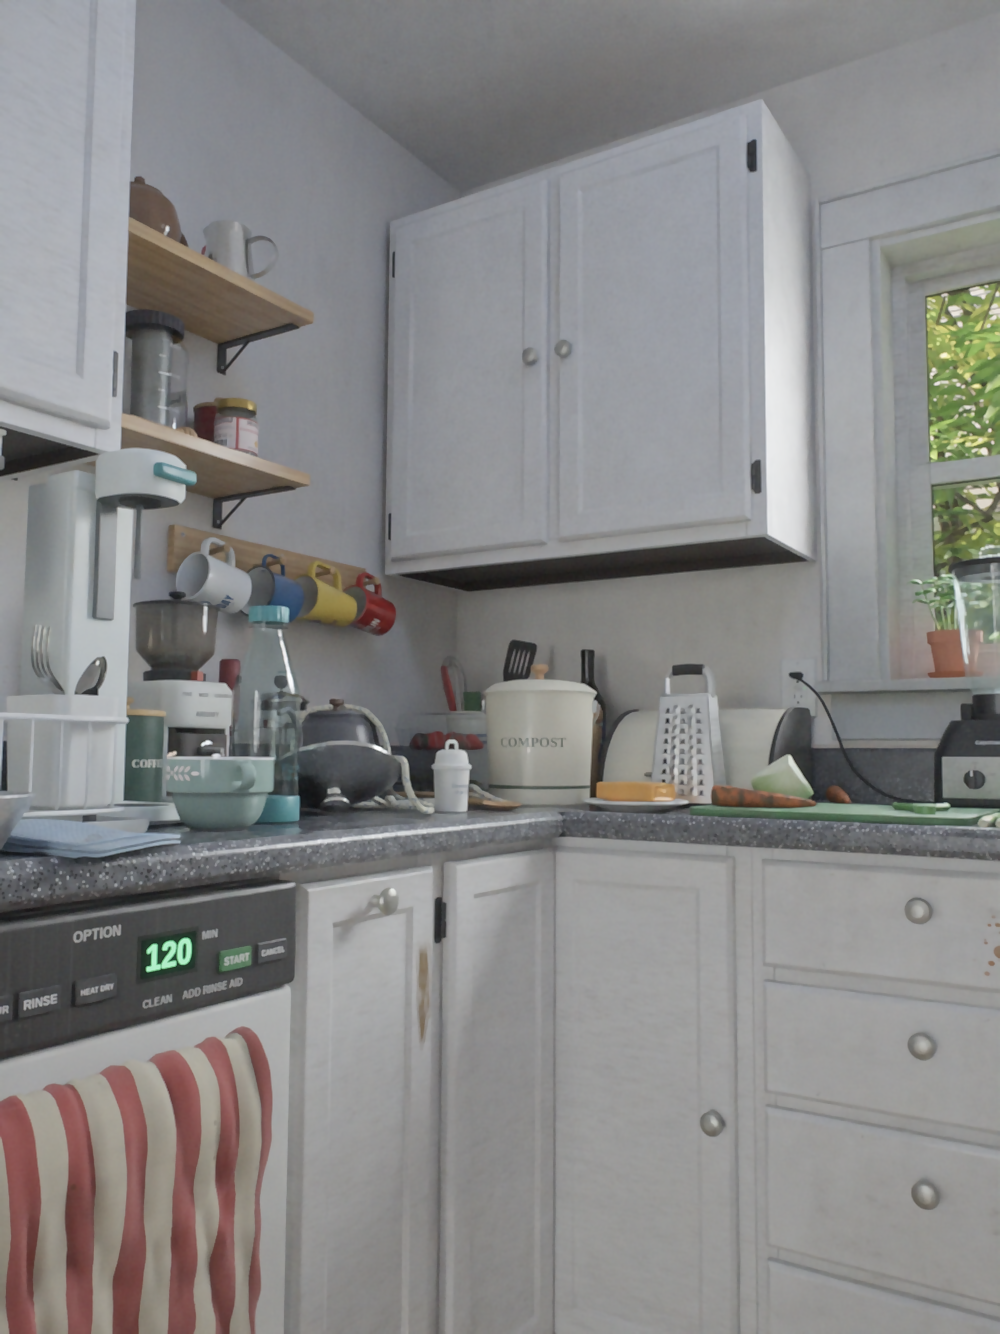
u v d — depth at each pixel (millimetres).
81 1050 896
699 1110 1476
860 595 1983
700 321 1876
